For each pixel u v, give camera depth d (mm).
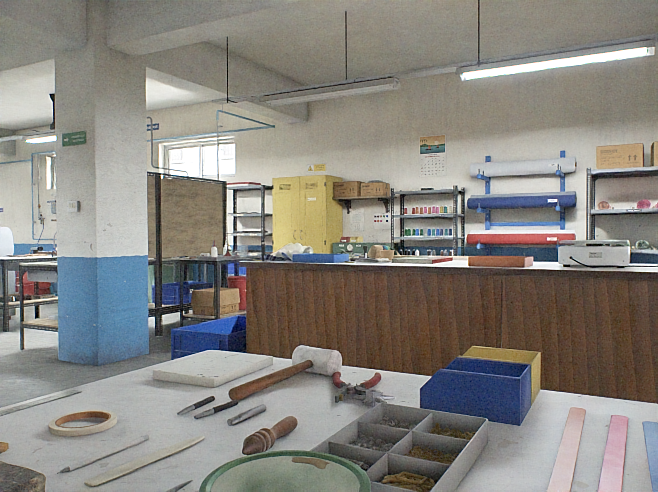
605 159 5465
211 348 3023
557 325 2218
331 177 7111
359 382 1141
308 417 925
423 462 670
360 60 6446
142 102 4926
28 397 3669
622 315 2108
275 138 7881
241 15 3949
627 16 5166
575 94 6038
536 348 2257
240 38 5704
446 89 6707
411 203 6945
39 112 9113
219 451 782
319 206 7028
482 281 2354
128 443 795
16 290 10086
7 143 10541
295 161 7732
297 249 3131
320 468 529
